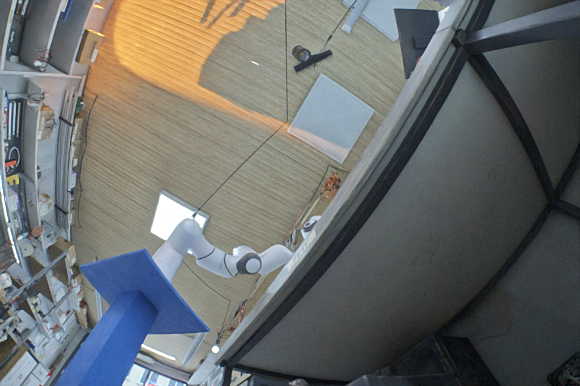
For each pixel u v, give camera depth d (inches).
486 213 16.19
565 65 10.45
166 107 66.50
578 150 13.71
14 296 38.41
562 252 13.64
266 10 56.66
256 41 60.62
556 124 12.89
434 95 11.61
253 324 18.72
